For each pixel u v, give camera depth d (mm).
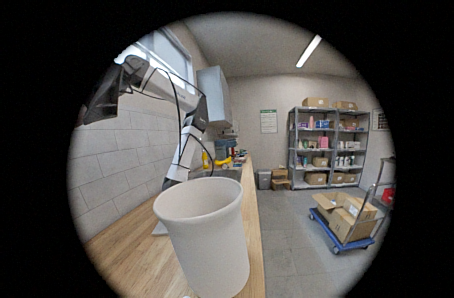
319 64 1474
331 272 715
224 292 143
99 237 273
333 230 972
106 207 339
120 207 401
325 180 2202
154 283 173
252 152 2630
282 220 1524
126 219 387
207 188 215
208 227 105
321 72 1717
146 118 548
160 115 658
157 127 640
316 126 2013
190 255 118
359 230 747
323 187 2316
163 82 256
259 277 187
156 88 253
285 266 889
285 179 2457
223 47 1237
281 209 1779
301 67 1672
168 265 218
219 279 133
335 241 867
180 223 96
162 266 214
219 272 129
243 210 423
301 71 1811
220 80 1141
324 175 2170
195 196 211
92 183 293
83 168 261
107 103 137
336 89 1828
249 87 2161
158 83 246
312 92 1971
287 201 1985
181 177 348
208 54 1357
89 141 277
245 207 441
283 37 1013
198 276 128
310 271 785
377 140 1480
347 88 1755
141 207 483
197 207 220
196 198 213
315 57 1310
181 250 120
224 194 206
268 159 2626
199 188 213
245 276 173
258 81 2089
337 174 2113
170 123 767
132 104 452
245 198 511
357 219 665
